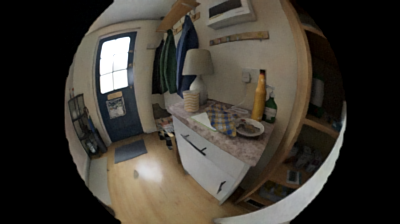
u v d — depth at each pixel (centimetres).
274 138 40.9
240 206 40.6
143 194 46.9
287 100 32.4
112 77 87.3
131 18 53.7
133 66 112.7
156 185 63.8
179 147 66.4
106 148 80.6
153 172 79.7
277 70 32.6
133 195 39.6
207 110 43.1
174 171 87.5
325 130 7.1
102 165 49.0
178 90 73.6
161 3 49.6
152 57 123.5
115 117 106.6
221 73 59.6
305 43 7.3
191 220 31.5
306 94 12.7
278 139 38.9
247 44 39.6
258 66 39.9
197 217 35.5
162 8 63.1
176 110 49.3
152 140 137.4
